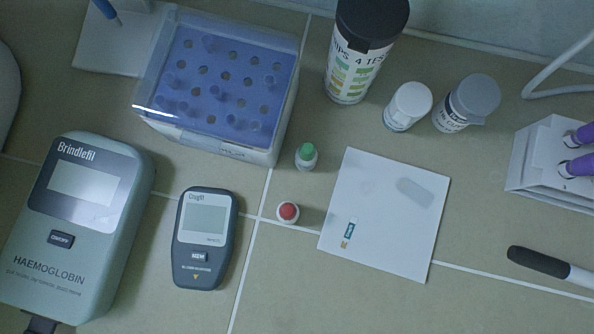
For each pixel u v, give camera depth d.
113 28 0.366
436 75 0.363
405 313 0.324
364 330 0.321
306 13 0.376
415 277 0.323
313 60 0.367
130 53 0.361
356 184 0.338
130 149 0.312
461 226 0.337
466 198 0.341
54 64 0.368
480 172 0.346
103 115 0.358
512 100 0.358
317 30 0.373
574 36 0.329
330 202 0.336
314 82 0.363
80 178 0.306
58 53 0.370
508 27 0.338
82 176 0.306
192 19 0.376
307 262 0.332
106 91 0.363
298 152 0.306
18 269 0.294
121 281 0.330
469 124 0.327
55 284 0.291
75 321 0.287
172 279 0.330
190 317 0.324
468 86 0.296
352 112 0.357
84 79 0.365
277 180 0.346
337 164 0.348
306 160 0.307
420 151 0.350
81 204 0.302
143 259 0.334
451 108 0.312
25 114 0.359
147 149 0.352
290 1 0.377
